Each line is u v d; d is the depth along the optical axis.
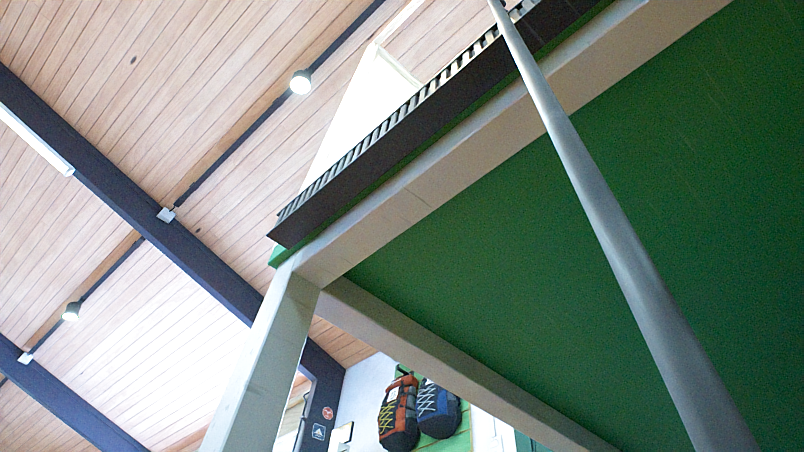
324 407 2.945
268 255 2.971
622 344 0.602
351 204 0.485
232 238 2.977
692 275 0.523
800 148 0.421
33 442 4.787
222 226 2.953
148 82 2.622
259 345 0.416
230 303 2.921
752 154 0.427
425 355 0.572
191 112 2.644
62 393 4.093
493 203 0.475
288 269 0.504
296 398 3.331
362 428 2.710
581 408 0.697
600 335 0.593
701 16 0.322
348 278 0.552
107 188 2.796
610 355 0.617
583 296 0.551
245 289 3.068
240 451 0.343
